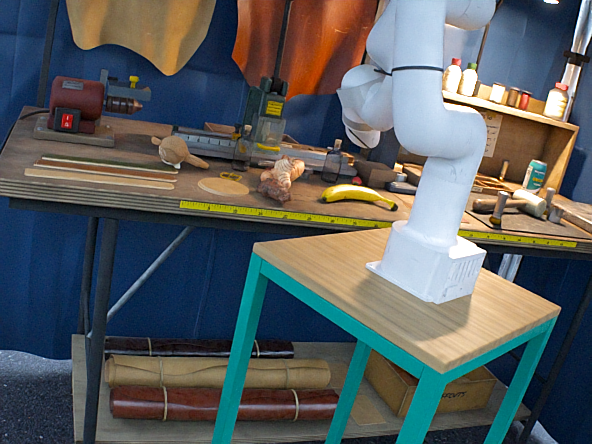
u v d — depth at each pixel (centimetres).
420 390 72.2
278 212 111.7
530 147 205.0
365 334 78.5
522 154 204.8
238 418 142.8
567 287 206.3
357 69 100.2
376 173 143.8
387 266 92.1
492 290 97.0
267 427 146.7
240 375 99.9
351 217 117.4
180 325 194.6
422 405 72.0
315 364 163.5
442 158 88.2
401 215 126.2
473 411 173.3
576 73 207.9
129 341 155.4
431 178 87.6
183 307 192.9
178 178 115.1
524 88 206.0
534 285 220.1
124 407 132.1
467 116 83.0
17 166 100.0
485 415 172.3
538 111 200.6
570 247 142.5
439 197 87.2
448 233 88.9
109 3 145.1
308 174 136.8
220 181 117.1
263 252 92.2
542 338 96.5
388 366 169.3
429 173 88.0
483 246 138.6
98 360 115.7
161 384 145.3
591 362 191.1
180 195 105.4
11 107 152.4
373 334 77.5
